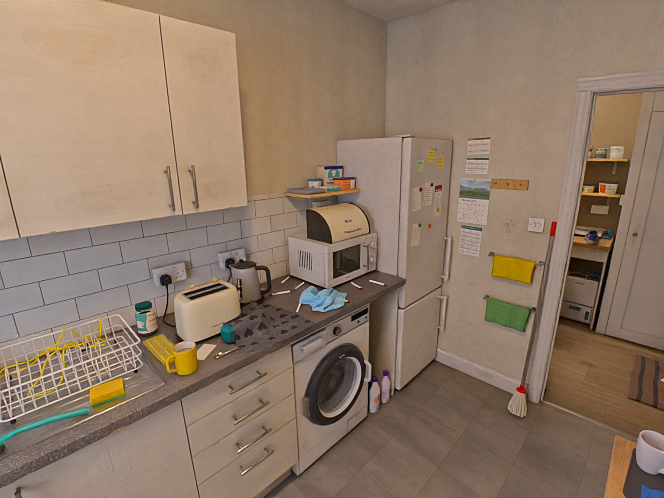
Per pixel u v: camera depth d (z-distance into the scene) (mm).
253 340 1399
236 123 1402
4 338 1199
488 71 2041
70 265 1316
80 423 955
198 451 1231
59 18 935
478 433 1998
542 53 1825
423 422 2095
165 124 1202
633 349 2797
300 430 1671
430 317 2486
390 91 2553
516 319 2172
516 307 2156
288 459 1612
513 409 2110
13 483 828
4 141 900
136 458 1062
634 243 2754
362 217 2091
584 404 2197
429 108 2361
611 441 1896
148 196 1204
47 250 1253
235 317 1483
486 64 2040
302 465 1736
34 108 934
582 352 2783
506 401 2254
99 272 1396
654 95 2491
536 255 2060
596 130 3251
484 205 2219
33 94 927
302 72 1982
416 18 2290
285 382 1505
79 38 978
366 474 1752
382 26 2424
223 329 1371
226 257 1790
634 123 3036
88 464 958
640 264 2757
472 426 2052
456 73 2180
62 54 957
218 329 1427
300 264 2035
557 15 1739
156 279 1543
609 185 3126
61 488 913
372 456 1860
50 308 1290
